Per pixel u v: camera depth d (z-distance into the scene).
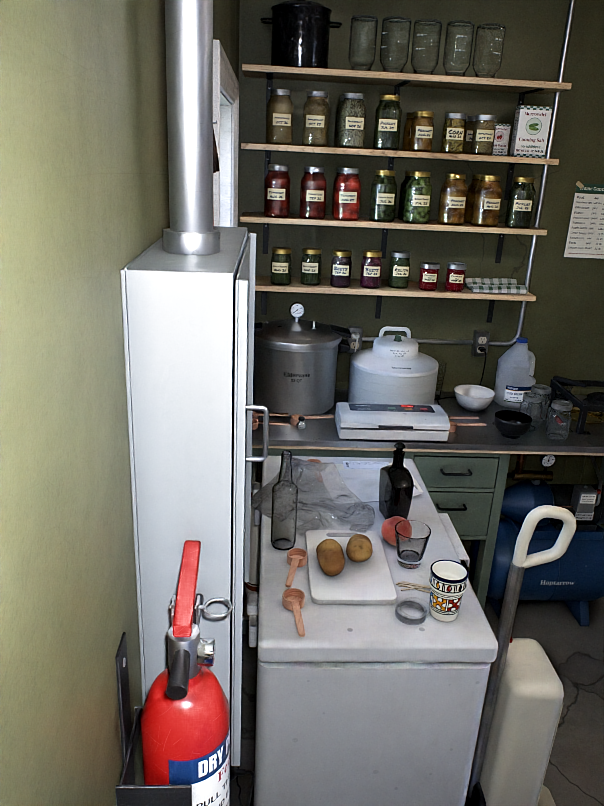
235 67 2.142
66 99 0.389
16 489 0.327
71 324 0.412
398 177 2.514
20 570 0.335
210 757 0.587
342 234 2.579
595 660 2.625
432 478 2.384
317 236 2.577
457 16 2.332
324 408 2.490
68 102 0.393
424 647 1.425
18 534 0.331
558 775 2.120
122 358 0.563
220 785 0.612
